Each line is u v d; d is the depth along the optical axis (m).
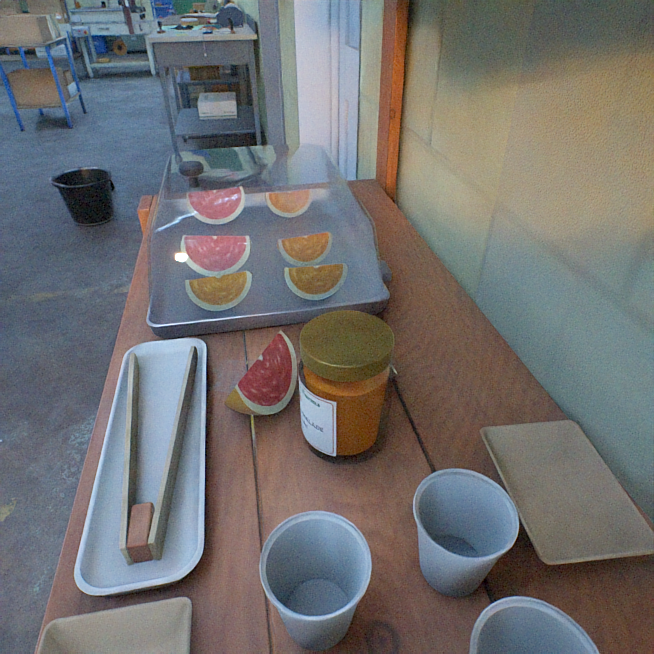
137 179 3.639
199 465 0.348
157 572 0.295
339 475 0.356
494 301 0.552
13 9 6.768
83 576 0.286
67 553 0.310
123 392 0.416
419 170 0.730
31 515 1.366
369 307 0.509
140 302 0.548
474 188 0.568
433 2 0.616
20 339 2.035
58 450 1.554
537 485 0.344
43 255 2.653
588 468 0.341
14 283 2.411
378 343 0.325
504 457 0.362
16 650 1.092
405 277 0.587
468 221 0.593
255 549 0.310
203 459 0.352
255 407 0.374
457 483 0.291
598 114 0.363
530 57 0.435
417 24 0.673
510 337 0.526
